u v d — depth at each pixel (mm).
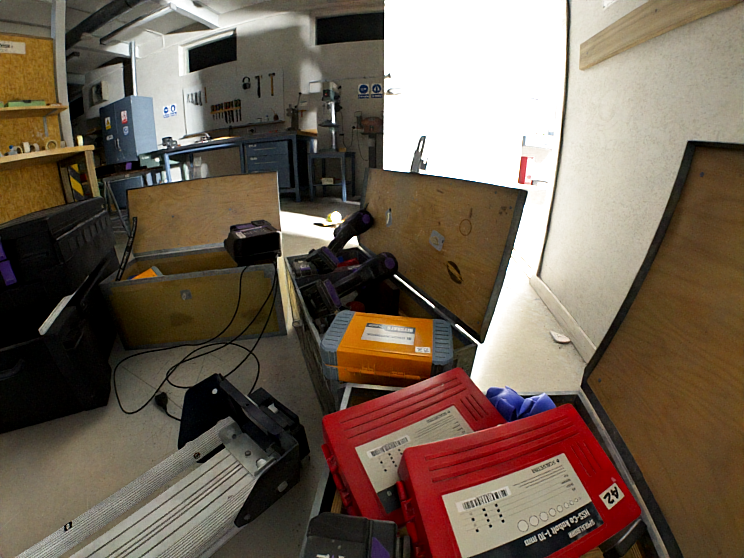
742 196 138
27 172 1404
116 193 4158
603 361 295
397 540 154
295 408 653
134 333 787
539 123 2927
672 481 156
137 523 303
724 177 155
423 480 176
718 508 106
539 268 1229
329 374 391
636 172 572
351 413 259
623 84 566
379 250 831
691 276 191
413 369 362
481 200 462
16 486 310
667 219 222
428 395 283
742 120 251
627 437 225
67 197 1794
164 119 3952
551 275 1106
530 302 1144
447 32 1530
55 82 1421
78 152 1546
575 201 910
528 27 2463
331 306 588
